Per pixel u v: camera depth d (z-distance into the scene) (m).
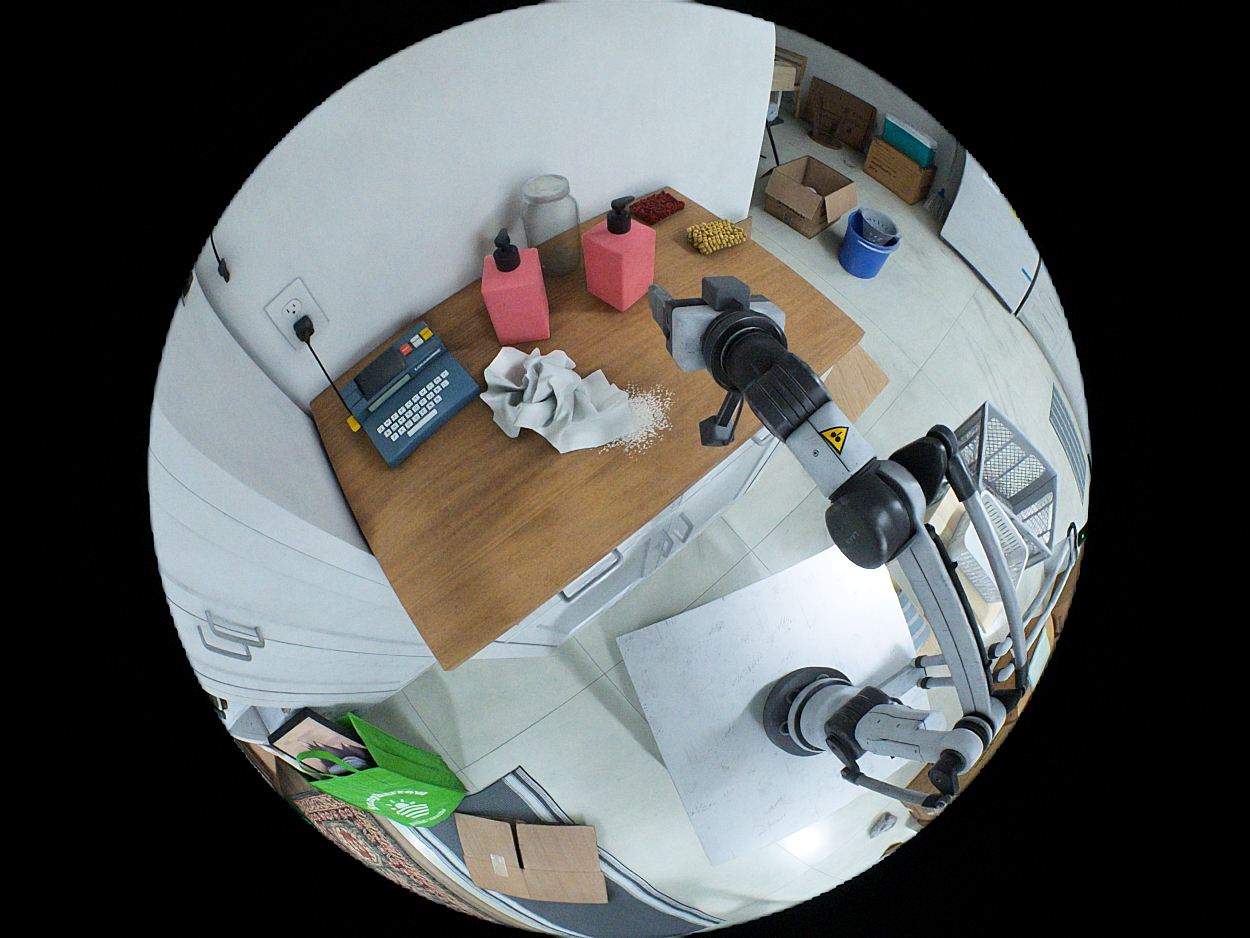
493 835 1.055
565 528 0.574
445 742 1.226
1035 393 1.718
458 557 0.561
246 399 0.403
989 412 1.245
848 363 1.068
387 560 0.559
